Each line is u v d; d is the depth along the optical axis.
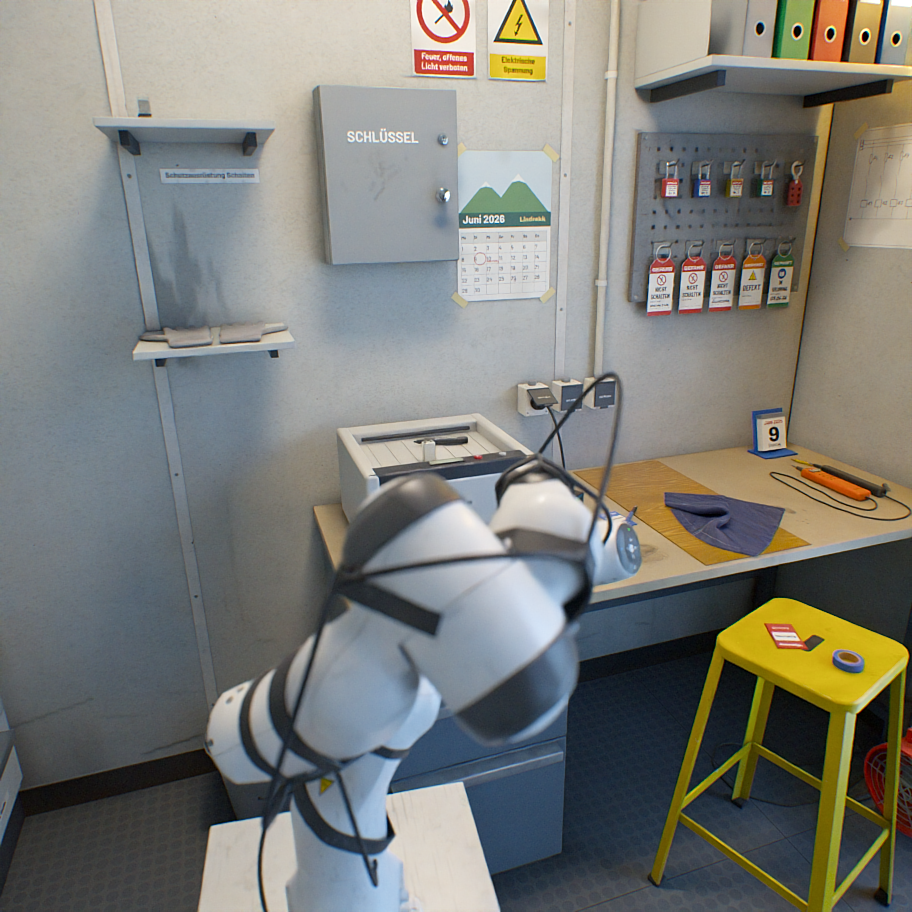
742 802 1.796
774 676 1.290
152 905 1.569
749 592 2.409
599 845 1.698
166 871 1.650
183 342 1.343
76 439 1.572
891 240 1.818
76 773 1.817
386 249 1.573
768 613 1.470
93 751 1.814
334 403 1.737
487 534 0.540
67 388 1.535
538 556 0.486
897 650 1.340
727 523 1.646
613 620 2.249
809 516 1.688
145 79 1.408
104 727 1.803
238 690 0.744
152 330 1.551
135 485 1.644
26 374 1.501
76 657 1.724
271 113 1.499
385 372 1.755
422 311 1.738
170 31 1.397
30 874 1.648
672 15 1.561
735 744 2.005
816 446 2.138
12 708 1.712
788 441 2.244
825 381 2.076
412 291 1.714
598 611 2.217
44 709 1.738
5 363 1.482
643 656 2.335
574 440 1.994
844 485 1.808
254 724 0.700
